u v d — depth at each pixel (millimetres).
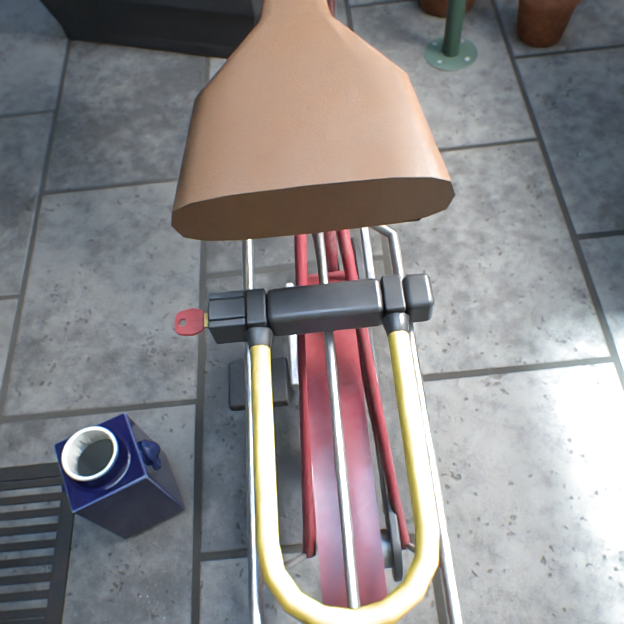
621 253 1415
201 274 1476
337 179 397
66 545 1186
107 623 1117
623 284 1376
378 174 397
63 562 1171
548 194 1512
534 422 1238
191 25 1767
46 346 1410
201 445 1269
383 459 768
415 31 1844
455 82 1725
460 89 1710
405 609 395
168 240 1531
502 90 1696
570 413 1242
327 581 468
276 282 1448
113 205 1600
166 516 1167
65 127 1756
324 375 555
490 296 1386
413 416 450
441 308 1381
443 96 1702
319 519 483
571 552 1116
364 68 440
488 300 1381
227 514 1195
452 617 403
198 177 410
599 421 1229
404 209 424
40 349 1407
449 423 1251
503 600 1087
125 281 1480
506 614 1076
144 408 1319
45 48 1937
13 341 1425
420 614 1087
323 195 405
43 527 1207
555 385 1273
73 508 971
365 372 732
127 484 983
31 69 1892
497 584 1100
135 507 1064
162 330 1406
